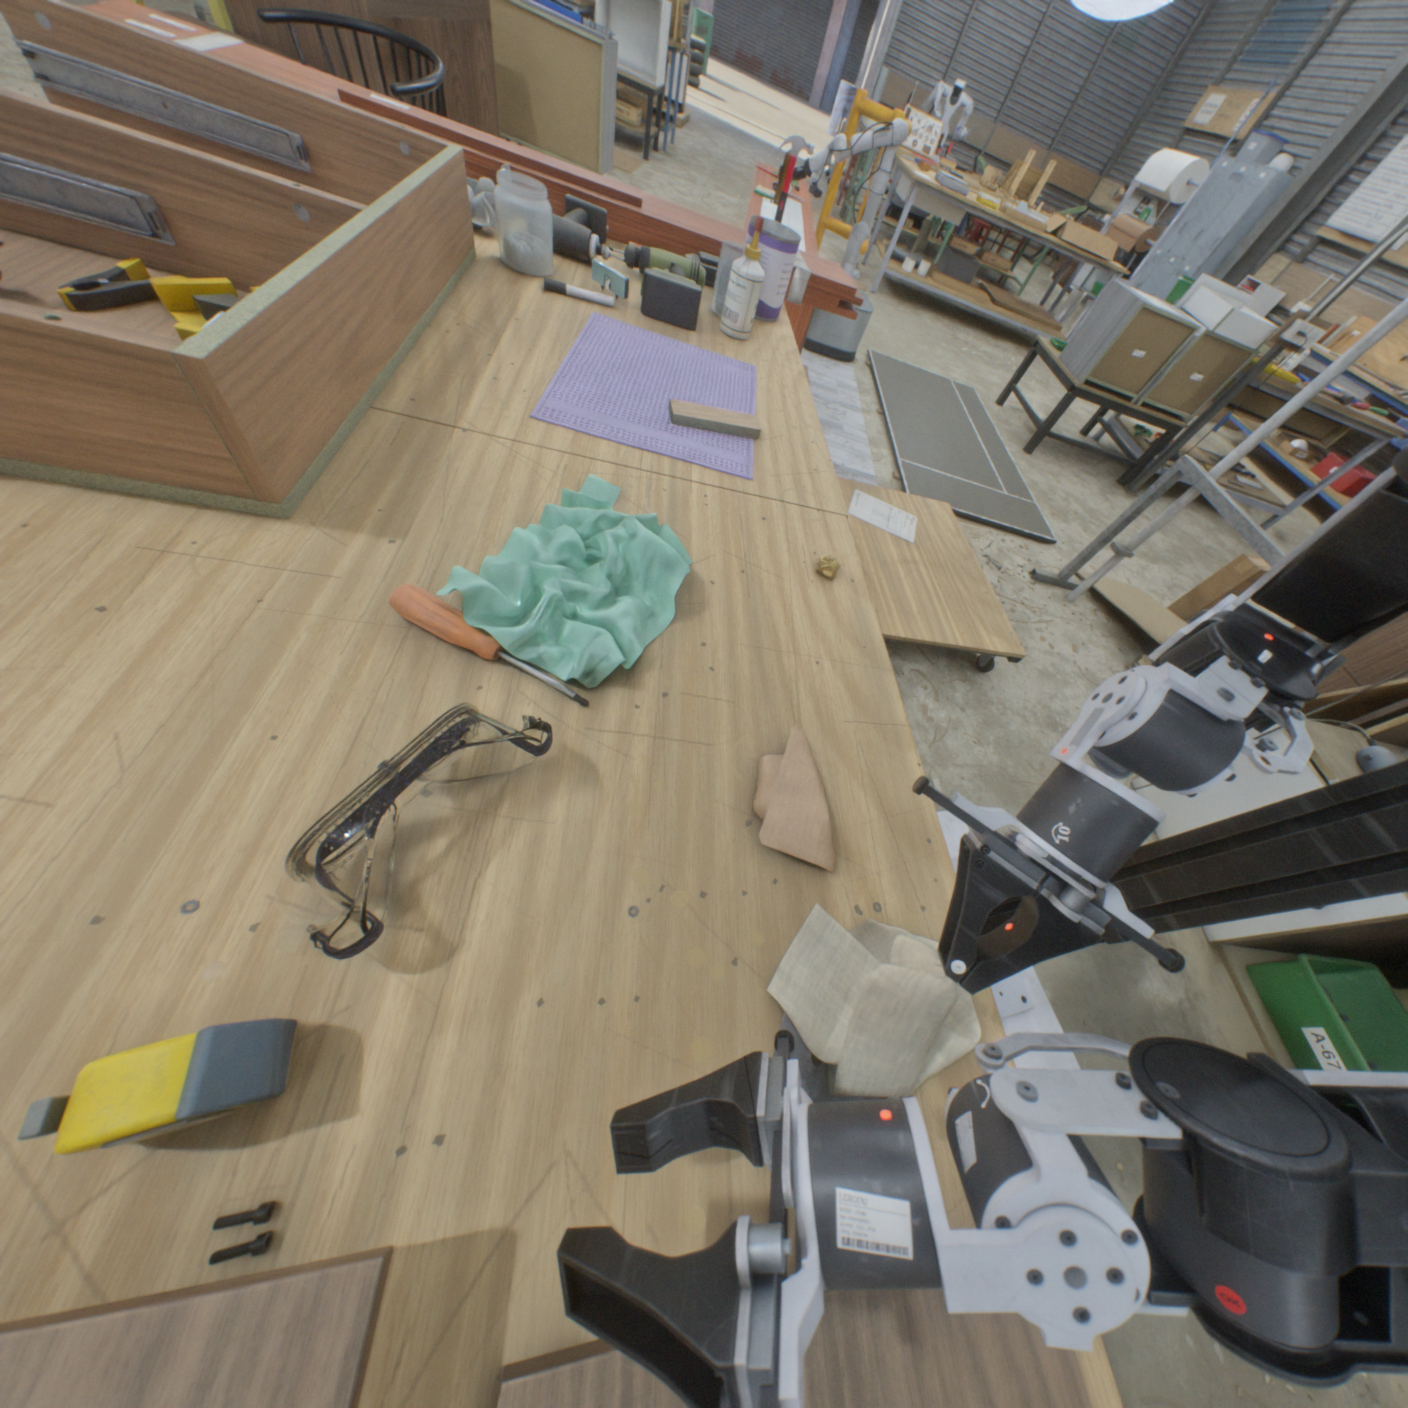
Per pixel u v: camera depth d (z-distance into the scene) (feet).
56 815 1.057
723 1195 1.008
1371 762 4.165
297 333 1.610
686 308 3.448
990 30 25.502
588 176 4.008
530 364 2.663
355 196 2.927
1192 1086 0.679
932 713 5.354
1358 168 17.216
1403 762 0.896
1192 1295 0.631
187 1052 0.774
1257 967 4.415
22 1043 0.871
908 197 13.744
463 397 2.320
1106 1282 0.572
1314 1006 4.033
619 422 2.569
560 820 1.339
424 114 3.676
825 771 1.680
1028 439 11.536
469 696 1.471
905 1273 0.616
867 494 6.788
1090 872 0.901
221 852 1.098
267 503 1.600
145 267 2.103
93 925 0.978
